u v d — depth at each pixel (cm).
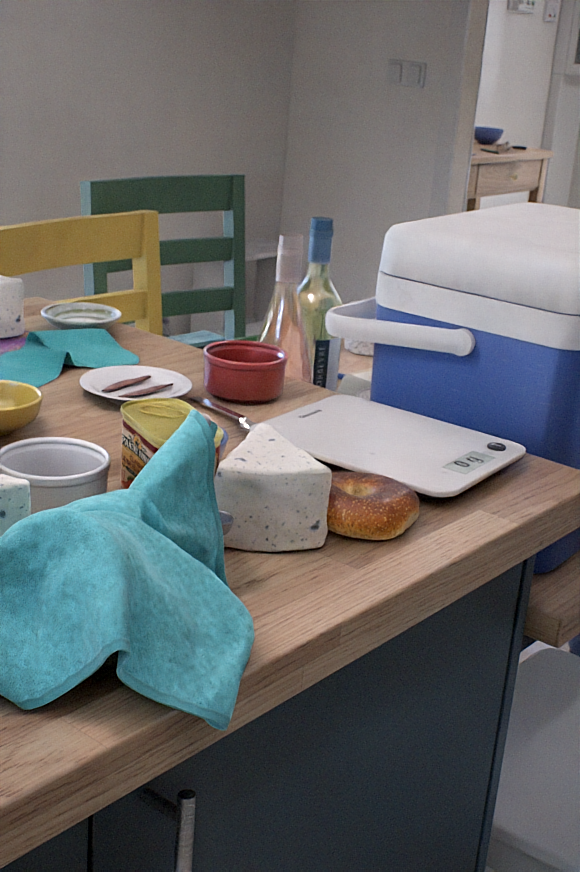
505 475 110.7
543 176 518.8
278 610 82.6
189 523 81.2
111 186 238.3
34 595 70.0
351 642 83.6
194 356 139.5
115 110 371.1
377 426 115.4
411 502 96.3
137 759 68.3
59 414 117.0
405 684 105.0
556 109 575.3
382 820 108.9
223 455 109.9
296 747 93.5
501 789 140.6
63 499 90.6
